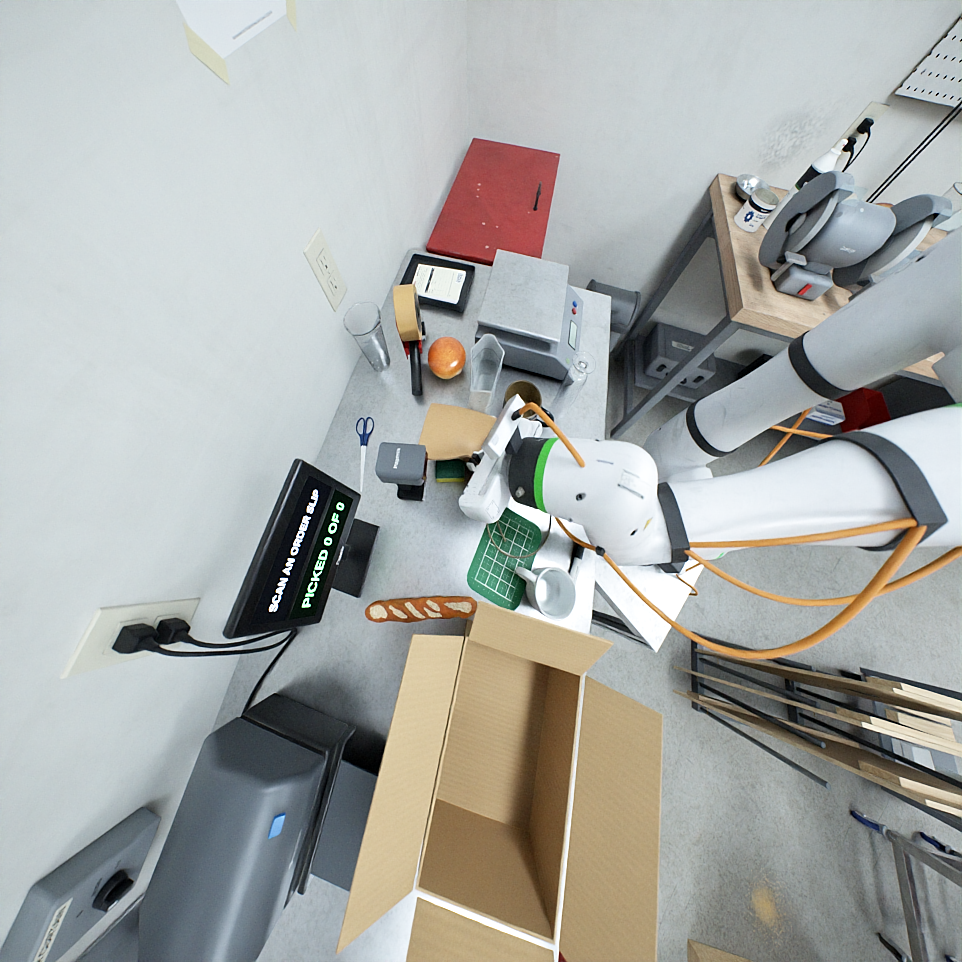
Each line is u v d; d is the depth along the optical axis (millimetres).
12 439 189
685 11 700
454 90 848
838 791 1082
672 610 665
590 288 1334
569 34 789
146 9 207
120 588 274
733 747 1134
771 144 850
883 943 916
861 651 1253
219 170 285
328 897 358
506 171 955
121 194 218
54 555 222
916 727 1008
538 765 406
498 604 482
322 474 362
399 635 467
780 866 1008
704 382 1489
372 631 468
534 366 607
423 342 663
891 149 779
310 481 343
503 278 583
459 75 859
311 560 363
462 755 412
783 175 899
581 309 658
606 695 312
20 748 219
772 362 363
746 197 866
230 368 349
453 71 809
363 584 484
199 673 386
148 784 336
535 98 926
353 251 546
